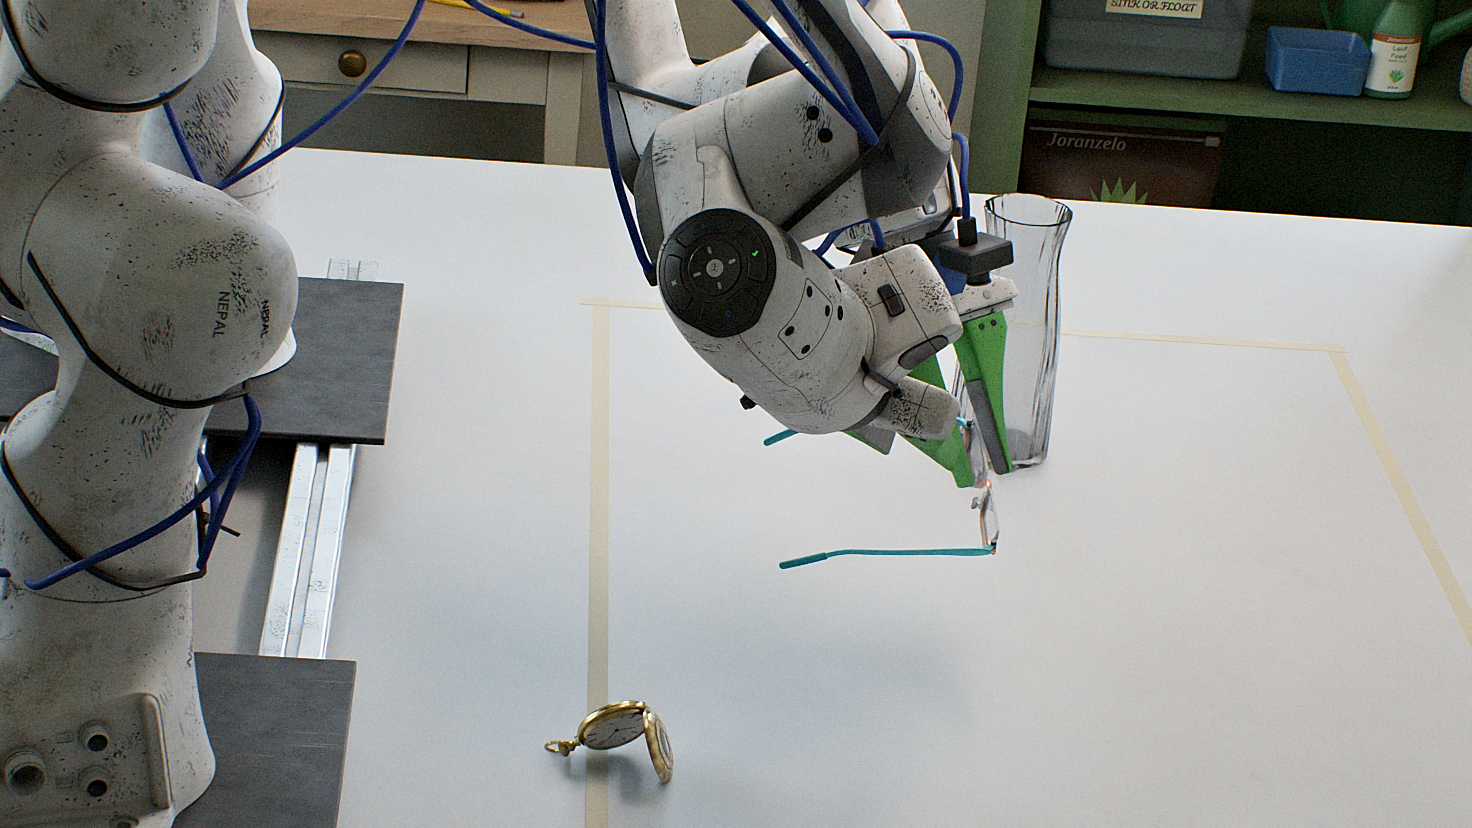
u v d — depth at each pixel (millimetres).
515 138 4544
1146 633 2364
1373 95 4233
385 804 2071
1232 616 2399
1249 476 2616
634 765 2139
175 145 2430
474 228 2942
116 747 1915
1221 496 2579
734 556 2416
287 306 1800
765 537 2447
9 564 1896
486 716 2179
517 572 2364
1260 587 2444
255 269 1774
